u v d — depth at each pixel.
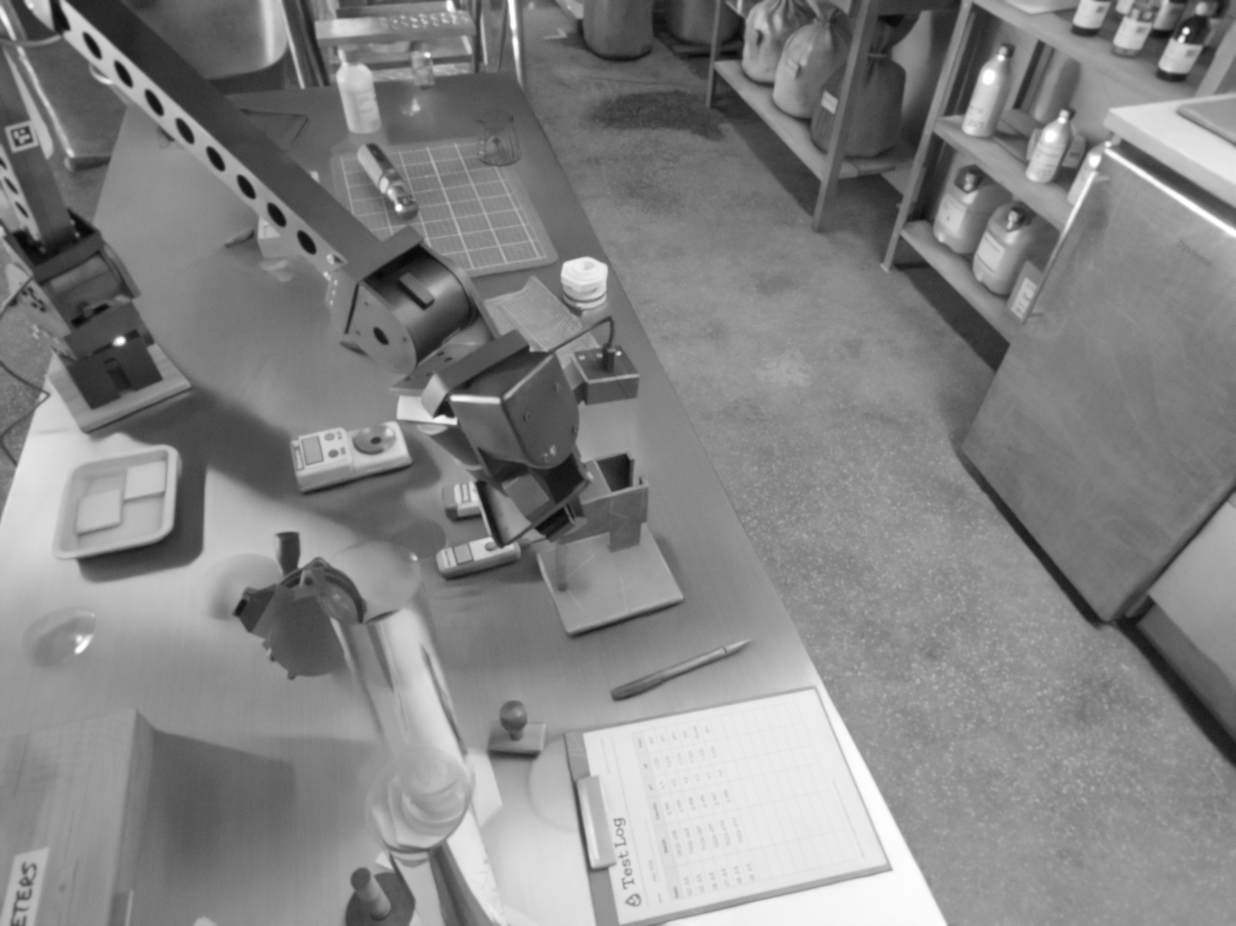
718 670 0.733
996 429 1.935
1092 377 1.628
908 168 2.856
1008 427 1.893
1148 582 1.629
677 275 2.694
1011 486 1.922
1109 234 1.527
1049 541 1.834
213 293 1.125
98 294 0.859
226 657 0.734
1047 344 1.728
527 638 0.753
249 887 0.603
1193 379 1.417
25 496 0.864
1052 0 2.075
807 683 0.725
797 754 0.676
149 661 0.731
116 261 0.861
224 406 0.966
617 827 0.633
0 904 0.558
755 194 3.084
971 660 1.706
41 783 0.615
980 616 1.782
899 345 2.450
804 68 2.954
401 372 0.544
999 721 1.612
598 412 0.969
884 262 2.740
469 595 0.785
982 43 2.561
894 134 2.846
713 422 2.201
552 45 4.120
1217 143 1.385
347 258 0.526
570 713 0.702
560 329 1.071
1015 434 1.875
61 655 0.734
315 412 0.961
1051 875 1.416
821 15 2.925
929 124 2.386
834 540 1.923
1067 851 1.444
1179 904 1.389
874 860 0.619
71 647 0.739
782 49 3.199
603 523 0.691
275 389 0.989
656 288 2.640
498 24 4.317
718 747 0.679
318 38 2.763
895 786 1.518
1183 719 1.623
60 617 0.761
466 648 0.744
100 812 0.600
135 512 0.847
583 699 0.711
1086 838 1.461
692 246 2.821
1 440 0.925
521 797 0.651
